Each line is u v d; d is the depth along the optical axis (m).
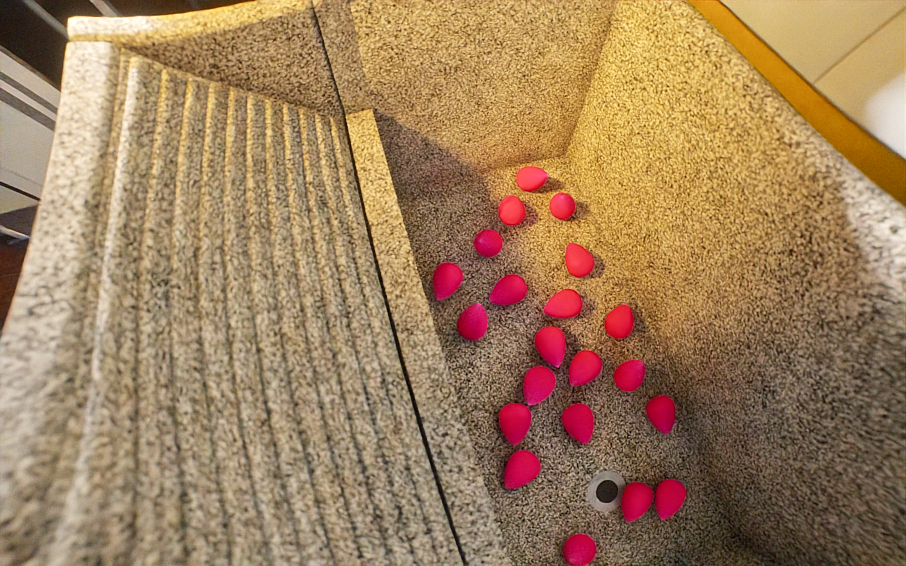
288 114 0.392
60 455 0.166
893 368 0.244
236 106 0.346
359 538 0.239
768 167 0.292
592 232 0.632
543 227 0.633
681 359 0.509
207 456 0.205
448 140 0.567
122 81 0.277
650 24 0.368
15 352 0.179
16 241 1.127
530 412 0.493
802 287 0.290
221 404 0.224
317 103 0.427
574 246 0.583
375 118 0.482
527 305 0.581
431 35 0.390
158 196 0.253
